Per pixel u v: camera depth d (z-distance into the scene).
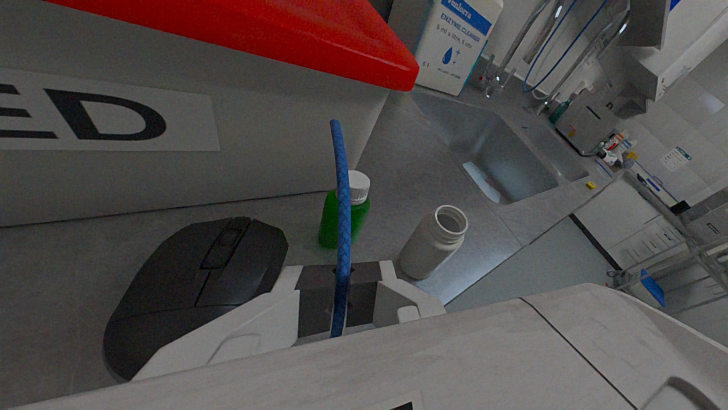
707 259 1.940
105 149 0.115
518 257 1.766
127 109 0.108
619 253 2.585
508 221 0.409
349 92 0.163
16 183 0.108
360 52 0.137
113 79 0.098
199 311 0.119
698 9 1.148
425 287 0.237
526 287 1.606
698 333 0.067
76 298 0.119
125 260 0.135
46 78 0.089
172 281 0.121
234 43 0.102
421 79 0.538
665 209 2.213
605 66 1.466
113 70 0.097
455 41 0.513
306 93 0.147
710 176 2.395
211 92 0.120
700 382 0.053
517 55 0.887
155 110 0.113
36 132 0.098
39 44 0.082
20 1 0.075
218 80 0.118
